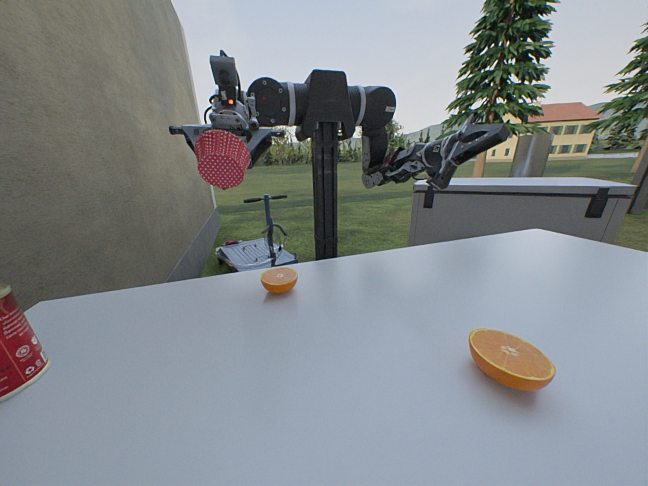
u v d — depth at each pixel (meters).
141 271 1.143
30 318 0.384
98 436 0.210
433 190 1.573
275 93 0.534
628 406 0.219
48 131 0.703
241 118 0.365
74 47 0.873
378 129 0.660
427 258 0.555
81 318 0.379
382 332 0.321
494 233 1.455
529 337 0.304
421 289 0.424
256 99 0.529
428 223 1.638
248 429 0.210
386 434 0.202
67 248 0.715
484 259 0.538
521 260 0.526
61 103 0.770
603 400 0.225
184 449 0.197
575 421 0.208
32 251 0.603
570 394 0.231
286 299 0.408
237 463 0.187
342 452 0.191
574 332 0.310
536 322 0.330
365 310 0.370
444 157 0.489
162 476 0.181
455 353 0.283
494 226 1.444
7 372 0.246
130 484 0.177
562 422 0.207
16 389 0.253
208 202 3.255
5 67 0.599
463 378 0.251
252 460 0.188
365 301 0.394
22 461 0.195
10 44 0.622
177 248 1.712
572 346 0.288
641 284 0.415
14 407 0.240
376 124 0.640
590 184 1.224
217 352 0.298
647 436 0.196
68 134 0.782
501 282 0.438
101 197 0.910
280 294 0.425
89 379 0.267
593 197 1.190
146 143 1.405
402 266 0.518
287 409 0.226
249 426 0.212
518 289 0.413
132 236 1.102
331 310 0.373
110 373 0.274
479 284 0.433
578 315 0.342
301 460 0.187
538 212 1.319
